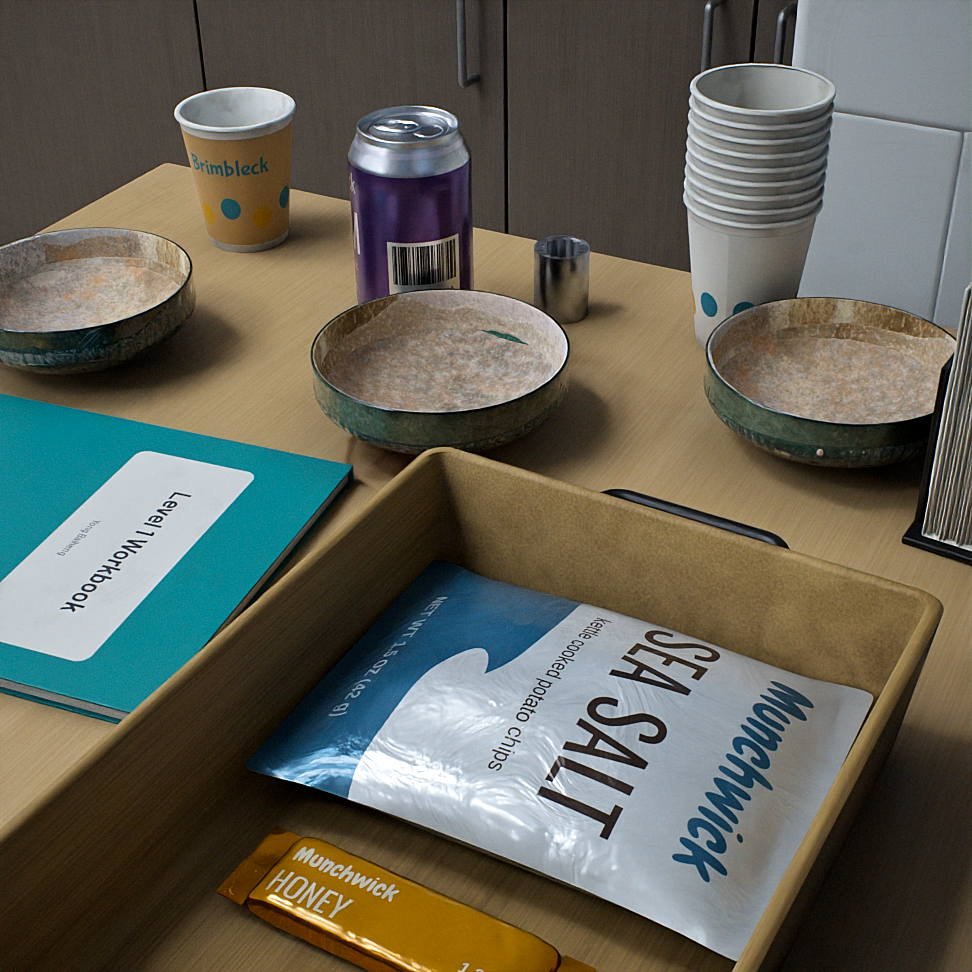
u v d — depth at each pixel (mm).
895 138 958
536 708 532
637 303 895
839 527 705
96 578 664
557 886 521
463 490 636
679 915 480
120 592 655
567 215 1850
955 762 577
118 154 2151
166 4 1976
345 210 1012
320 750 539
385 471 748
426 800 517
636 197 1793
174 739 517
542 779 512
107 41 2055
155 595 653
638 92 1723
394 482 614
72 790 478
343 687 572
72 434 763
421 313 816
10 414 780
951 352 762
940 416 671
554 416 790
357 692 560
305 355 847
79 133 2166
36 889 472
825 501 723
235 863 531
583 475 743
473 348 816
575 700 535
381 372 803
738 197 773
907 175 967
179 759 522
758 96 812
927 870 533
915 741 587
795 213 782
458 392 800
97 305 881
